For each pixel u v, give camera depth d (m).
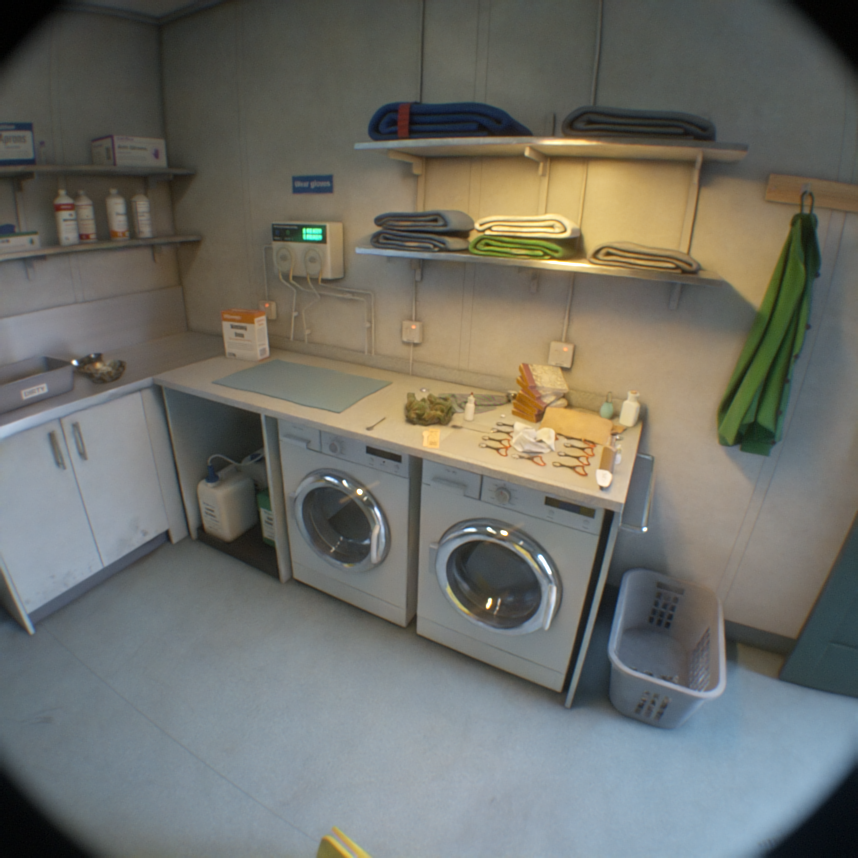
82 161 2.080
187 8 2.061
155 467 2.214
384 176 1.948
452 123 1.520
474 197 1.811
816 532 1.622
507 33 1.552
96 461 1.937
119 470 2.045
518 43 1.549
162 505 2.289
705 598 1.827
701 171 1.442
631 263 1.399
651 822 1.257
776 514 1.673
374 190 1.989
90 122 2.058
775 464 1.623
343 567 1.925
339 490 1.792
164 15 2.134
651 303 1.651
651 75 1.407
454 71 1.678
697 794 1.324
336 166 2.031
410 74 1.753
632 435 1.652
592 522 1.395
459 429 1.647
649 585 1.937
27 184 1.886
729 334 1.565
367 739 1.516
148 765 1.360
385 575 1.895
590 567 1.453
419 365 2.154
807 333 1.448
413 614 2.005
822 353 1.444
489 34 1.579
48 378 1.761
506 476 1.392
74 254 2.163
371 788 1.364
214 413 2.396
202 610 1.998
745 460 1.669
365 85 1.847
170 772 1.350
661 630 1.947
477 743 1.514
